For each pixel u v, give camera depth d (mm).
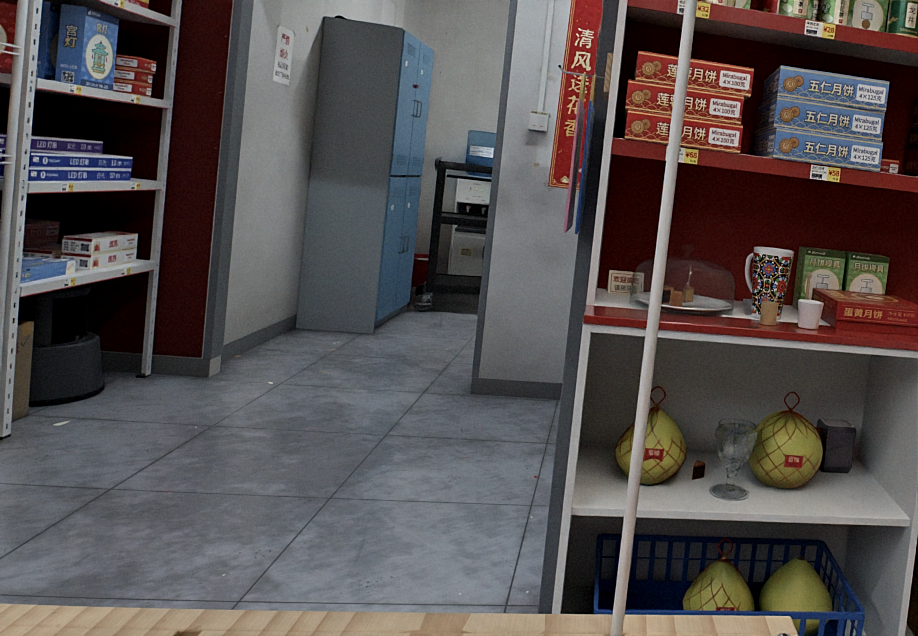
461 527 2295
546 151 3618
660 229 338
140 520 2102
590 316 1459
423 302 5380
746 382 1915
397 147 4615
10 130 2402
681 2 1586
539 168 3617
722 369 1901
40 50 2711
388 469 2650
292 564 1981
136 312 3325
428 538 2205
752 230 1891
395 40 4495
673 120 337
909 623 1857
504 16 6642
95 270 2921
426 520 2312
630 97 1576
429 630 331
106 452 2503
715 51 1844
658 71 1582
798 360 1938
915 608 1834
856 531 1939
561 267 3667
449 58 6578
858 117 1672
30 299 2820
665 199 337
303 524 2196
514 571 2082
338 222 4500
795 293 1895
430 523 2296
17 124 2416
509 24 3546
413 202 5130
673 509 1540
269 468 2540
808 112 1650
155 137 3295
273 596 1832
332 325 4531
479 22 6606
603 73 1807
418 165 5145
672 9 1584
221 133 3346
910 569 1628
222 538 2064
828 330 1616
